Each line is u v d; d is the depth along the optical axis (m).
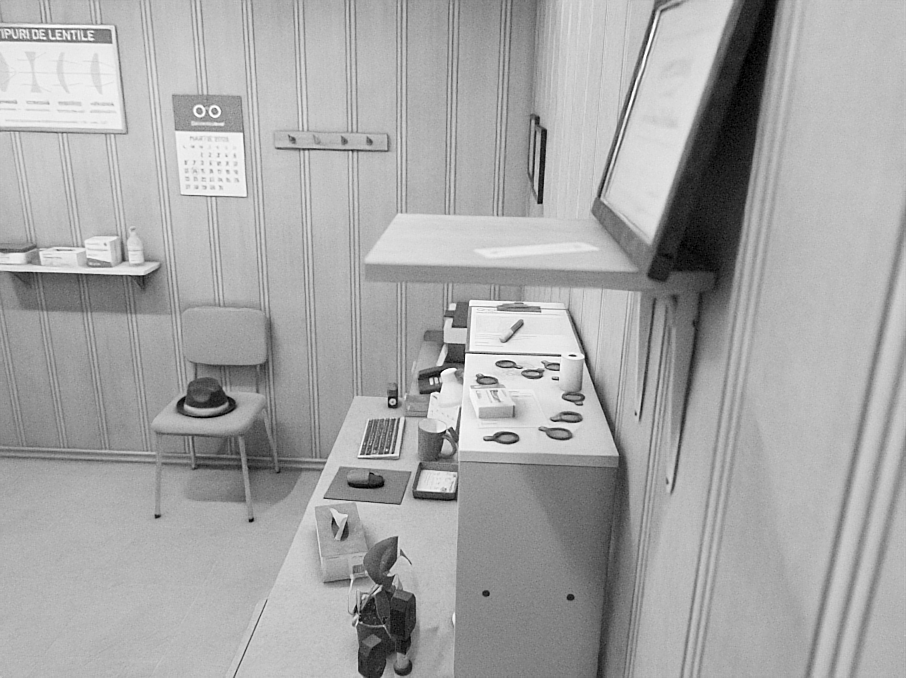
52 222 3.451
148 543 3.148
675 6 0.785
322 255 3.444
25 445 3.826
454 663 1.141
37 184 3.398
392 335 3.552
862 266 0.411
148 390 3.698
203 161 3.323
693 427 0.718
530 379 1.282
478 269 0.663
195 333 3.508
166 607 2.766
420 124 3.242
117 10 3.150
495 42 3.125
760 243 0.562
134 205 3.409
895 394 0.379
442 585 1.734
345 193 3.350
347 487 2.144
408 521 1.988
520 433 1.079
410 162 3.295
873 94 0.406
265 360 3.534
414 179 3.317
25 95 3.270
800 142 0.497
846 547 0.418
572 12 1.870
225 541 3.174
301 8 3.116
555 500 1.045
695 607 0.691
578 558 1.073
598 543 1.064
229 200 3.383
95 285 3.538
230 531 3.246
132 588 2.865
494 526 1.062
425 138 3.260
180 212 3.410
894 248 0.381
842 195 0.437
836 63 0.450
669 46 0.768
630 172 0.806
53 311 3.589
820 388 0.456
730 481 0.610
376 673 1.220
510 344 1.445
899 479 0.373
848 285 0.426
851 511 0.414
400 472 2.234
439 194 3.334
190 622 2.692
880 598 0.382
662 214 0.608
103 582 2.896
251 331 3.496
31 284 3.550
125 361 3.654
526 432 1.082
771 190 0.545
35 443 3.820
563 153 1.967
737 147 0.621
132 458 3.810
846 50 0.438
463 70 3.165
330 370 3.623
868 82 0.412
